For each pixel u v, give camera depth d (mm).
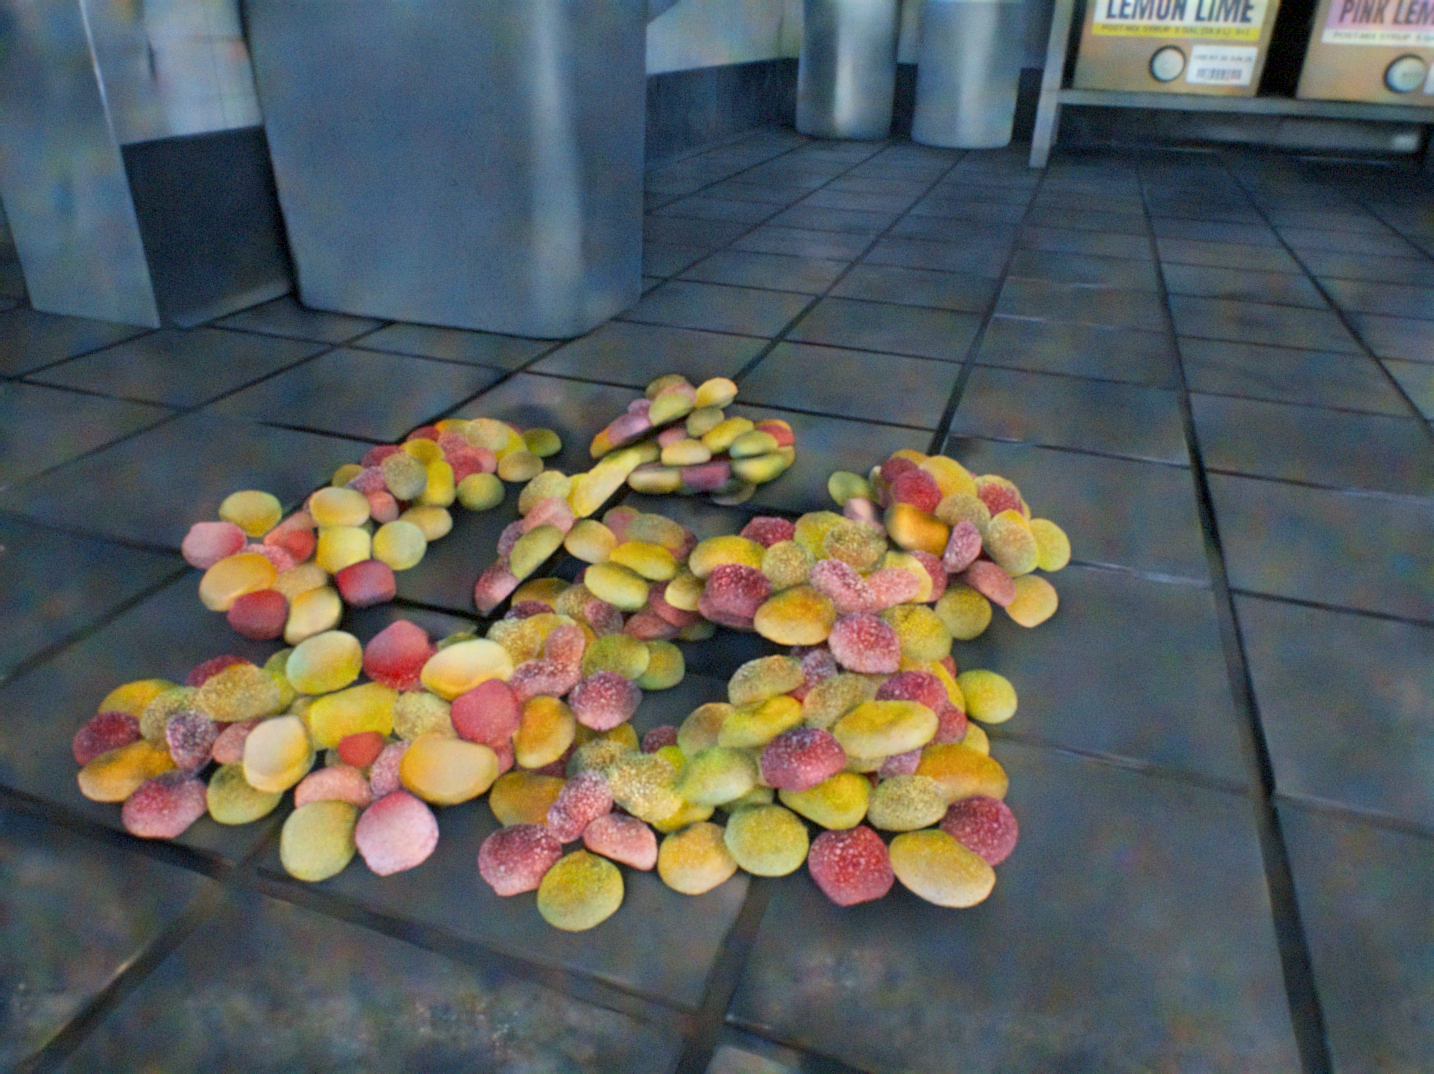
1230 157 2040
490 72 733
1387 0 1577
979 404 721
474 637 414
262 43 781
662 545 441
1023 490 593
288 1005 280
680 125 1788
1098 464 630
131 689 383
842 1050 272
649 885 321
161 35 785
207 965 291
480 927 305
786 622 338
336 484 541
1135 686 423
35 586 470
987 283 1043
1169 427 690
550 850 321
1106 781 370
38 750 370
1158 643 452
